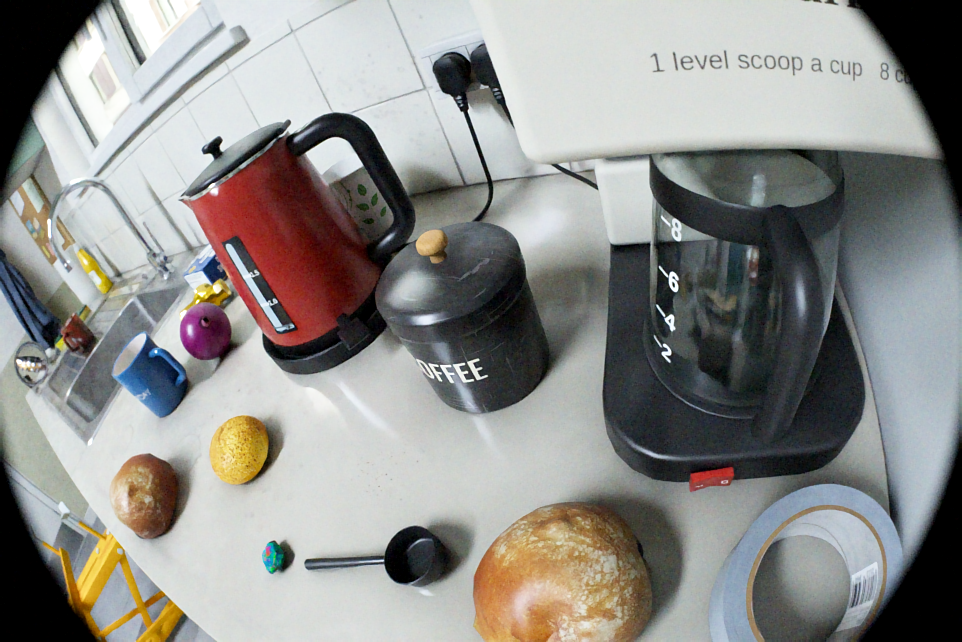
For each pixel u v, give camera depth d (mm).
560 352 351
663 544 222
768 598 171
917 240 165
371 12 432
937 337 146
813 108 85
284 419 400
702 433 223
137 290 927
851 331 258
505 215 518
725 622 144
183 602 274
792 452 192
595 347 343
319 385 417
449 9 413
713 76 91
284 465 359
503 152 550
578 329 361
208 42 577
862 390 192
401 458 329
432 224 560
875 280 238
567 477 276
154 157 716
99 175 823
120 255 1100
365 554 278
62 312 1633
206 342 480
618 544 192
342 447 354
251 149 316
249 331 539
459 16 418
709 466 215
